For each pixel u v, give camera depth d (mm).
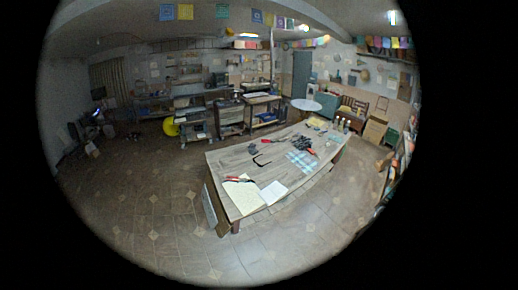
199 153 2214
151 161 1852
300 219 786
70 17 323
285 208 1003
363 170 1004
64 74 1297
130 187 1173
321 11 1327
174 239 621
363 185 760
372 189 579
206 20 2287
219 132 2543
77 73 1902
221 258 462
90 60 2444
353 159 1345
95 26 1009
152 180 1435
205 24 2572
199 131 2622
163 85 3754
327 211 733
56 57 869
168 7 991
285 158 1053
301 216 821
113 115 2999
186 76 4000
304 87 4262
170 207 1050
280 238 622
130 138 2458
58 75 1048
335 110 2729
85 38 1158
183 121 2133
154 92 3688
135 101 2975
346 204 671
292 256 352
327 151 993
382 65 1335
